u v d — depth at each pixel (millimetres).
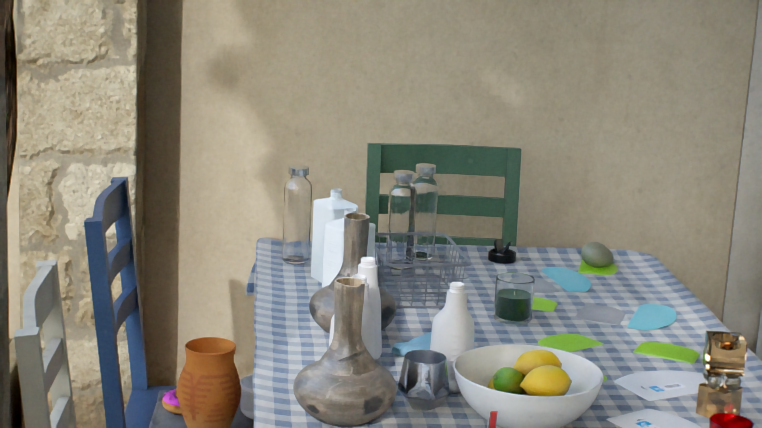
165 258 3990
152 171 3926
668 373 2637
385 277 3154
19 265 3962
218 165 3937
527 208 4038
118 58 3545
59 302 2463
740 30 3960
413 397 2378
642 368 2663
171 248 3985
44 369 2327
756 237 4114
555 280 3200
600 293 3129
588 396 2255
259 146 3933
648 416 2421
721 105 4009
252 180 3955
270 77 3888
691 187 4061
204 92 3884
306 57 3882
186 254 3992
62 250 3655
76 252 3659
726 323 4173
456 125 3962
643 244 4093
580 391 2383
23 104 3555
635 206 4062
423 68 3915
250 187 3959
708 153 4040
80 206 3630
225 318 4048
